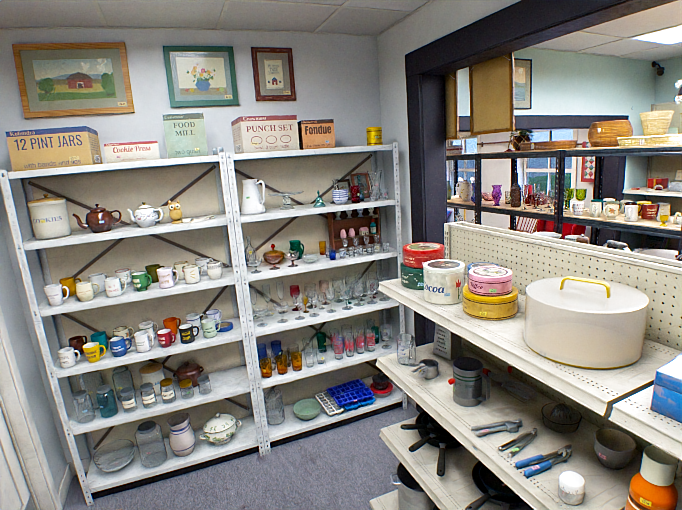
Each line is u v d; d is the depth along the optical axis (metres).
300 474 2.449
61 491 2.266
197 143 2.179
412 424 1.816
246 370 2.732
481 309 1.309
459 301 1.478
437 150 2.500
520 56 3.256
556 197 3.076
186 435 2.472
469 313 1.348
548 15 1.510
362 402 2.937
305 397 3.049
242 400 2.858
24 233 2.185
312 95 2.669
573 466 1.122
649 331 1.093
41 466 2.083
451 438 1.786
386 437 1.900
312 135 2.427
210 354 2.709
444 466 1.589
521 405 1.427
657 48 3.394
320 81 2.672
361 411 2.882
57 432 2.429
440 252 1.640
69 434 2.151
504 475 1.140
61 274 2.281
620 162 3.940
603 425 1.269
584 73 3.566
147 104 2.309
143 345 2.262
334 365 2.725
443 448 1.712
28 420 2.024
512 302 1.300
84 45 2.111
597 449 1.112
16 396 1.975
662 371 0.771
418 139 2.466
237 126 2.309
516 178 3.568
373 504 1.993
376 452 2.596
